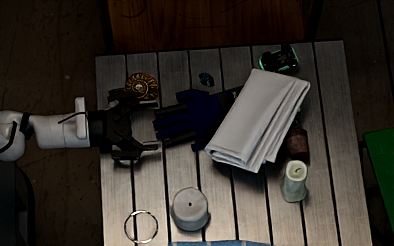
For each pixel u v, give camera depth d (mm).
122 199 2104
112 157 2095
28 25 3049
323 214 2092
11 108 2943
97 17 3060
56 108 2944
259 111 2085
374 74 2987
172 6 2823
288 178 2009
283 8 2821
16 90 2966
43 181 2856
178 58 2231
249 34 2789
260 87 2132
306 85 2124
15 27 3047
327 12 3068
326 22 3054
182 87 2203
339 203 2101
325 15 3064
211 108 2161
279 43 2245
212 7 2822
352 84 2975
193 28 2796
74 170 2869
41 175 2863
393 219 2351
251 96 2121
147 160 2138
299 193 2082
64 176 2862
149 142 2094
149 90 2186
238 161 2040
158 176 2124
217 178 2122
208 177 2123
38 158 2883
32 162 2879
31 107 2945
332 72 2218
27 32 3040
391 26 3049
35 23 3052
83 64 2999
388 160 2408
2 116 2092
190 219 2011
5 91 2964
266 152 2045
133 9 2819
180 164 2134
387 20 3057
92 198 2837
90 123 2082
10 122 2088
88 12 3067
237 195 2108
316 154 2143
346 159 2139
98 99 2192
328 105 2187
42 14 3064
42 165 2875
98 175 2864
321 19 3058
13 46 3022
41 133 2081
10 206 2515
